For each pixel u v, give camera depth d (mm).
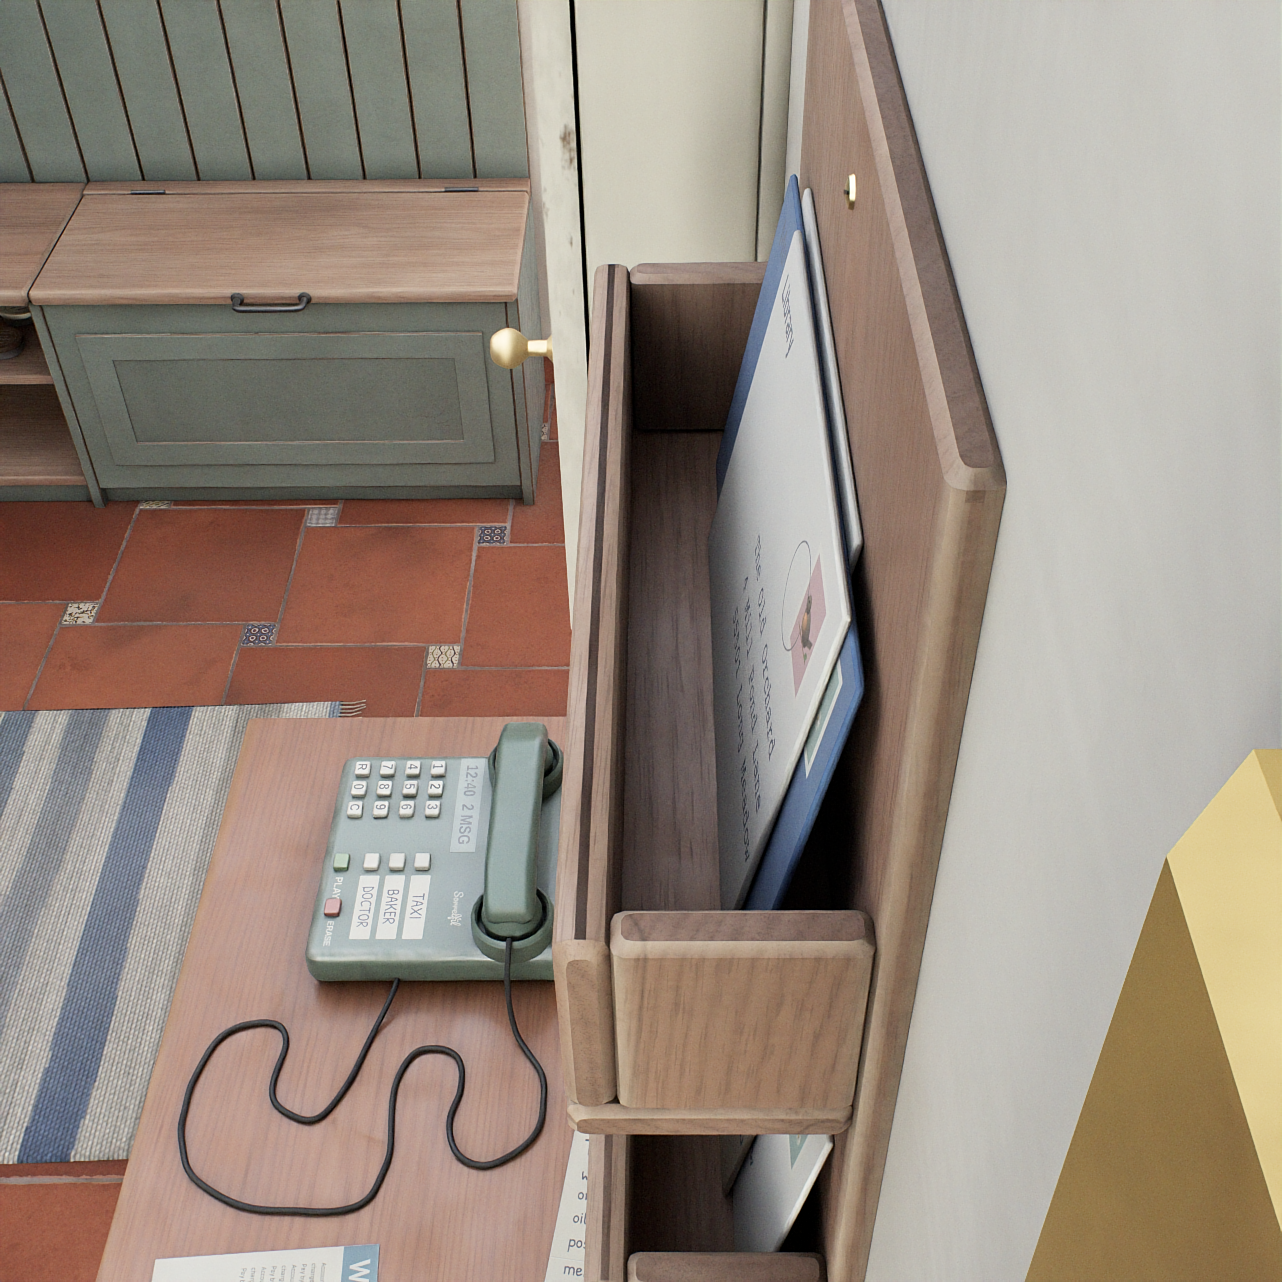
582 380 758
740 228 700
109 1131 1938
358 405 2699
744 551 441
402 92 2700
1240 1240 87
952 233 282
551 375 3121
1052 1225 112
